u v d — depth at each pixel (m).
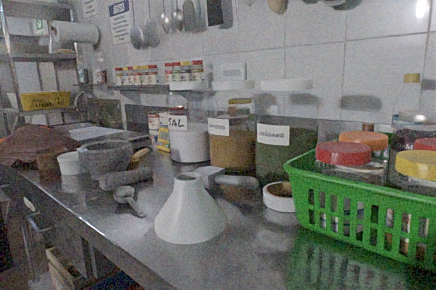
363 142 0.471
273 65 1.022
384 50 0.782
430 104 0.736
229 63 1.155
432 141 0.446
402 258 0.361
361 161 0.401
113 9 1.650
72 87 2.276
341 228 0.405
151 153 0.958
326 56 0.891
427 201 0.314
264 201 0.550
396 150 0.541
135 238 0.453
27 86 3.524
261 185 0.649
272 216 0.507
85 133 1.357
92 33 1.764
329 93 0.906
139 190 0.647
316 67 0.918
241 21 1.078
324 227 0.436
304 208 0.437
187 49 1.305
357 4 0.805
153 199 0.596
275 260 0.388
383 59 0.788
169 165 0.821
